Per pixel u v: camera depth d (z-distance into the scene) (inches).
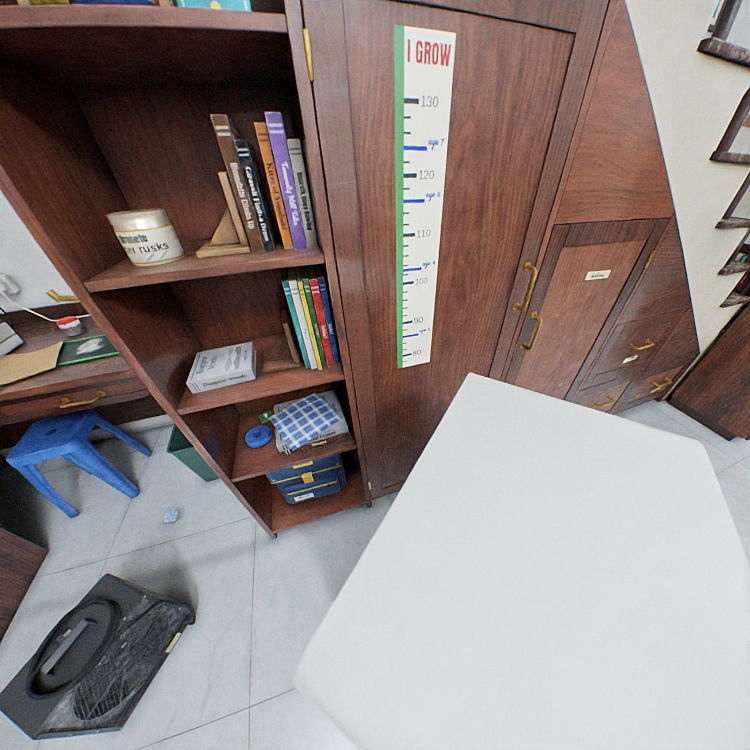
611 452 14.62
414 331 26.85
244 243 20.14
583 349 39.21
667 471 13.54
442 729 7.15
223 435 31.87
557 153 20.76
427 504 12.59
